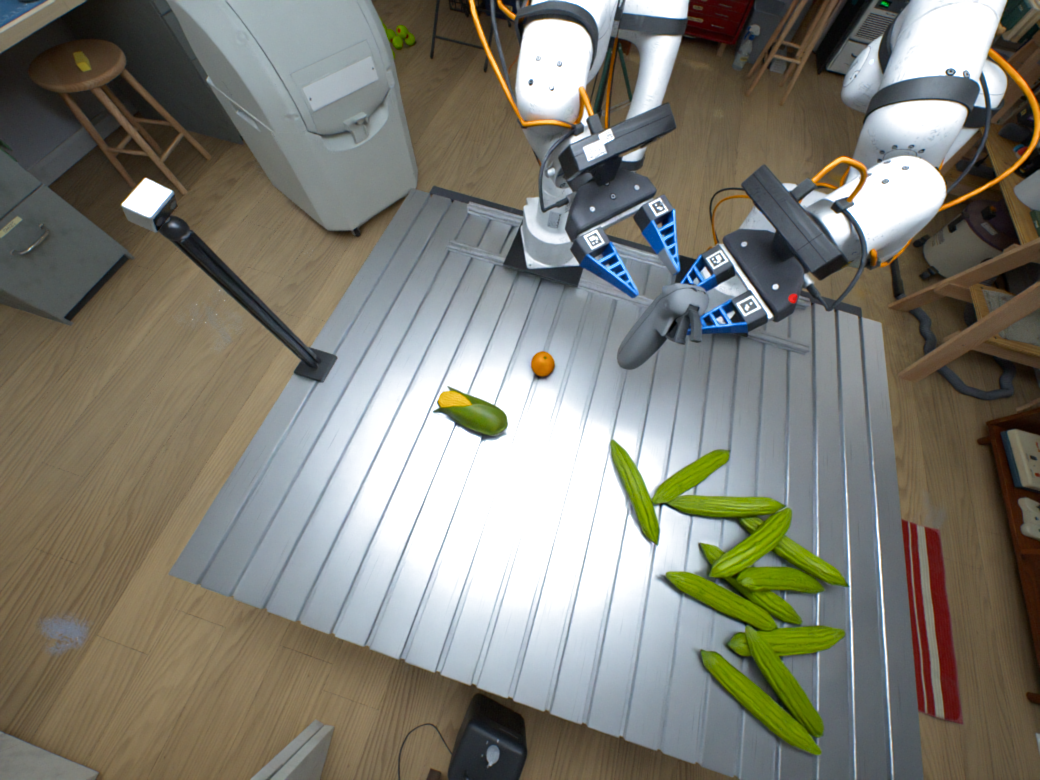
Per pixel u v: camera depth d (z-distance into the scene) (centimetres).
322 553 62.6
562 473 70.8
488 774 90.6
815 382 82.8
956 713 119.9
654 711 57.2
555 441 73.2
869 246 37.5
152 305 159.8
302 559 62.1
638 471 69.0
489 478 69.5
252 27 110.0
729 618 63.0
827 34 274.7
